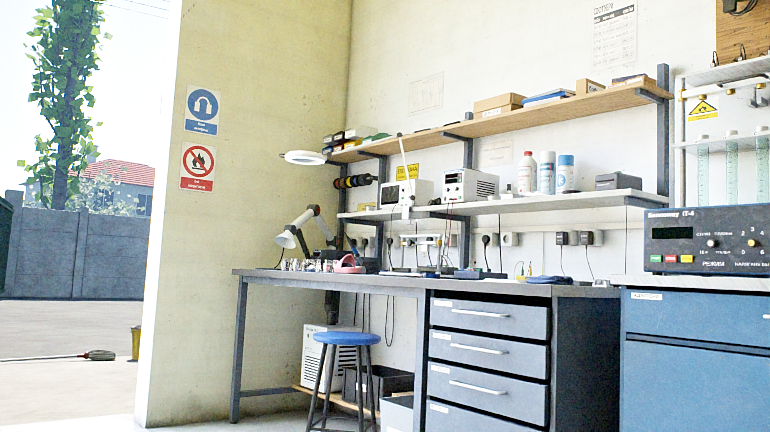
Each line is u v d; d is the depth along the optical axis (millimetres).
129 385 4256
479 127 2855
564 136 2683
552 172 2556
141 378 3290
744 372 1481
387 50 3787
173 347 3279
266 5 3740
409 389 3094
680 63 2303
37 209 13271
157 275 3255
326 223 3939
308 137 3885
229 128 3546
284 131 3776
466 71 3213
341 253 3557
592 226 2508
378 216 3262
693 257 1701
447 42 3354
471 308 2038
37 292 13187
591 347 1896
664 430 1618
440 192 3276
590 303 1905
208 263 3426
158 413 3213
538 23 2863
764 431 1435
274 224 3701
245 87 3623
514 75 2948
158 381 3221
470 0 3244
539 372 1799
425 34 3511
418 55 3542
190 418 3319
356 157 3741
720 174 1858
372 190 3762
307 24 3922
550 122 2705
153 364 3209
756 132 1657
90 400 3744
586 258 2535
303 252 3597
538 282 1837
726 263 1631
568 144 2663
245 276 3400
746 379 1476
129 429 3136
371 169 3793
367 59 3950
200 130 3431
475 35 3187
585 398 1863
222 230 3488
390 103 3707
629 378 1709
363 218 3424
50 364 4948
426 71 3471
